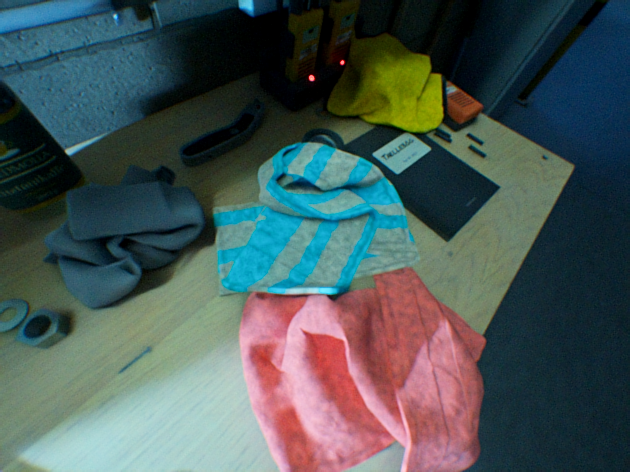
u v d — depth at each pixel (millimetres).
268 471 219
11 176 252
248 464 220
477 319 306
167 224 259
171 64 396
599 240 1615
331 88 482
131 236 252
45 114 328
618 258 1561
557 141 2092
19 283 270
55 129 345
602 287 1445
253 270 275
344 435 223
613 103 2511
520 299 1351
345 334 209
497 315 1293
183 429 226
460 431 222
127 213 247
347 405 225
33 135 248
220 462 218
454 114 464
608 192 1851
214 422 231
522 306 1332
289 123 443
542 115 2261
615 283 1468
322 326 213
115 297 255
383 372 236
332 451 225
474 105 468
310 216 301
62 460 208
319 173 316
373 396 221
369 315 255
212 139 378
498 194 414
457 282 328
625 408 1143
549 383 1160
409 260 325
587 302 1387
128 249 259
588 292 1418
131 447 217
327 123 454
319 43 458
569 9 967
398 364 241
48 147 263
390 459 232
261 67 442
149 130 398
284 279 272
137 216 250
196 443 223
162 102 422
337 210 314
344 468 222
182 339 261
